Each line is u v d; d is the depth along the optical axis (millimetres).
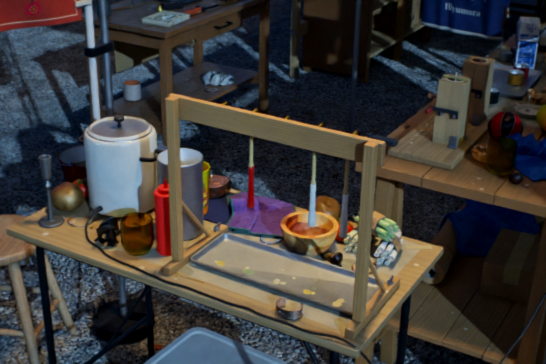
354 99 4272
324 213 2149
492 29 3773
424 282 2724
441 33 6541
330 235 2028
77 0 2411
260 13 4257
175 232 1948
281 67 5753
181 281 1945
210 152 4393
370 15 5263
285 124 1713
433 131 2402
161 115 3843
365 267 1717
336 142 1668
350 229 2113
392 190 2419
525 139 2444
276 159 4321
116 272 2003
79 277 3279
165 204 1985
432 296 2651
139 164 2156
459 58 5970
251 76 4369
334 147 1674
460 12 3822
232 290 1915
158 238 2032
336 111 4969
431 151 2353
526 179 2243
